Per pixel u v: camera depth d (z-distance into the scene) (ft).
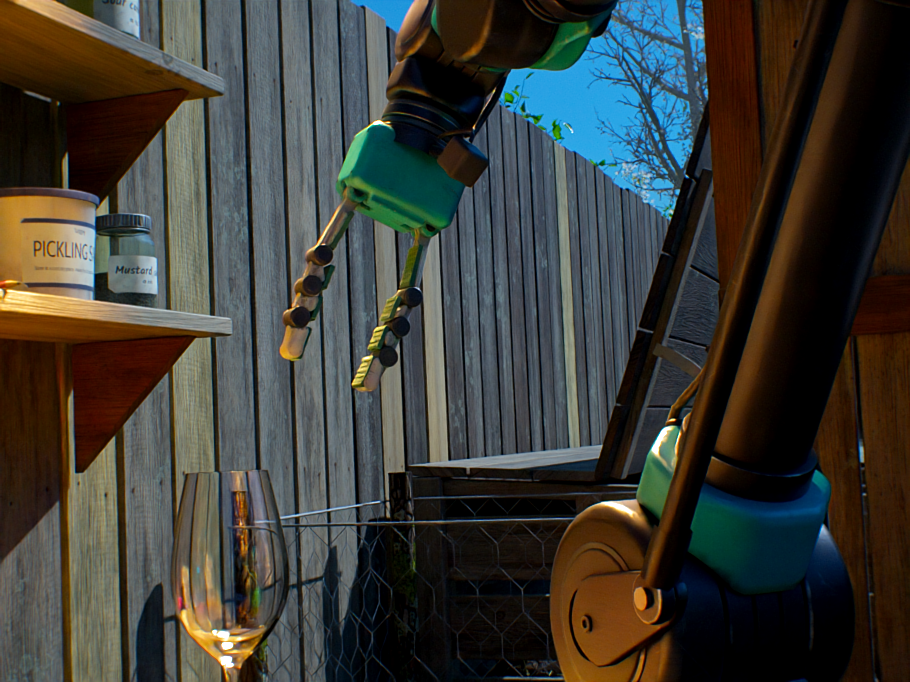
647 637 2.248
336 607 7.830
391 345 3.234
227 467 6.755
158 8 6.460
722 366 1.999
